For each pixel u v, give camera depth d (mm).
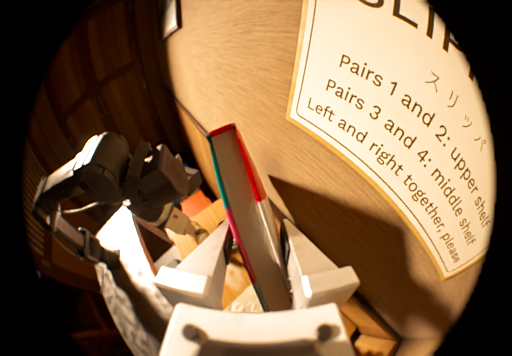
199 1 140
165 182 153
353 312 251
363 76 75
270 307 87
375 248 146
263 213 89
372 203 131
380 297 158
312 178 199
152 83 917
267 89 178
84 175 73
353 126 106
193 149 978
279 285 88
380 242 136
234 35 156
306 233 286
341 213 180
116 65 536
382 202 118
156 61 802
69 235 116
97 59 339
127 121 946
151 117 1126
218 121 371
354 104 95
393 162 87
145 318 232
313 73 109
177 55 384
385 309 149
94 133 694
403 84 51
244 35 144
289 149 209
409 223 87
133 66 670
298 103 143
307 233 283
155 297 287
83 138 601
